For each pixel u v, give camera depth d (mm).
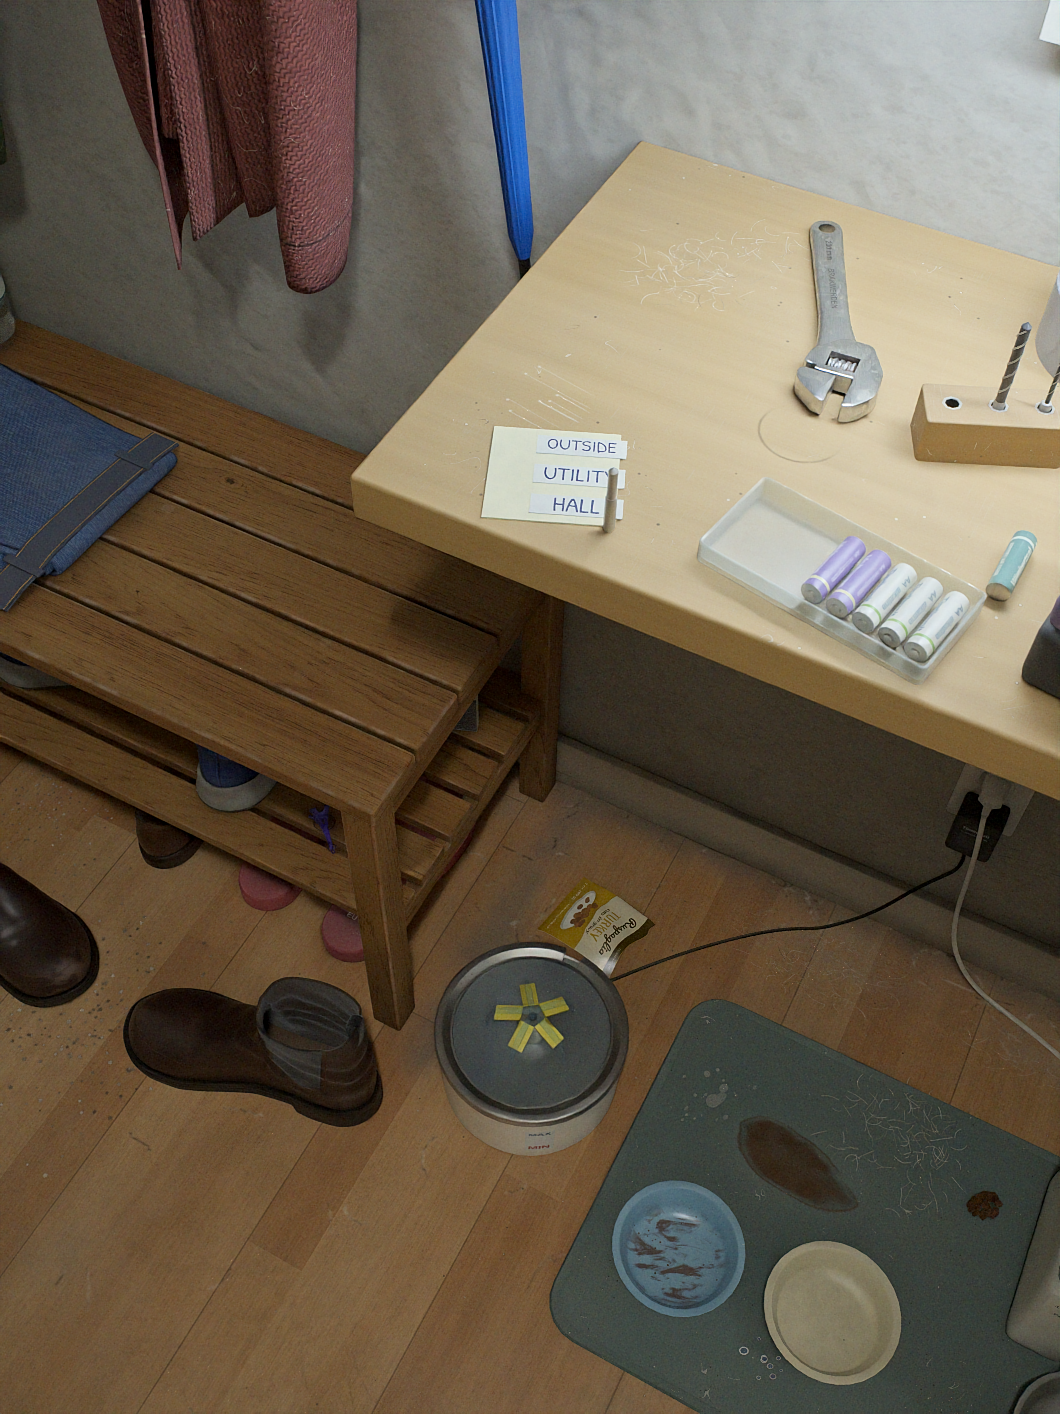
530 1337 1422
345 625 1378
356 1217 1489
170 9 1050
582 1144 1539
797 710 1516
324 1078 1446
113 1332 1418
